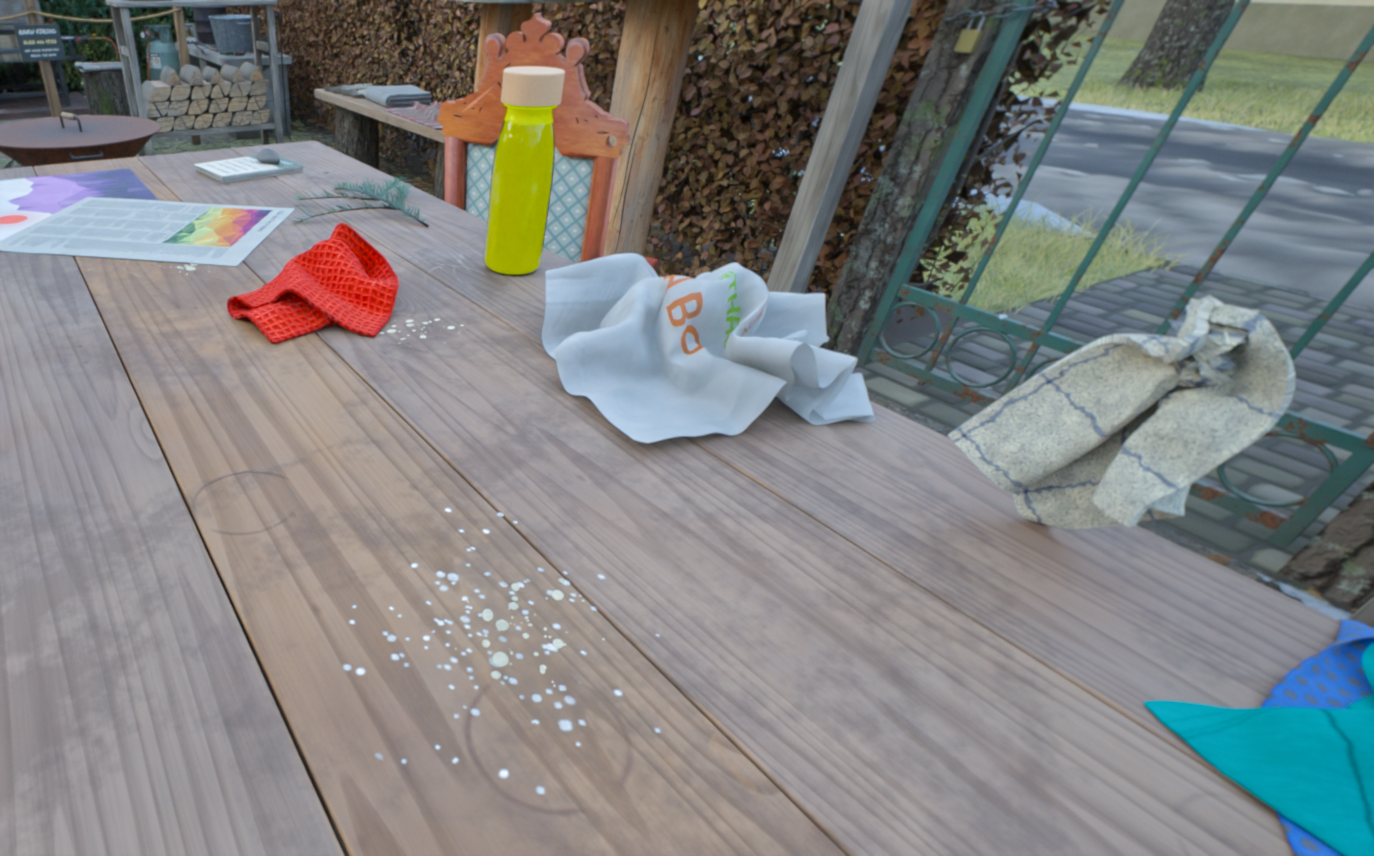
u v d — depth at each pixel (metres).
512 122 0.714
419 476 0.484
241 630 0.372
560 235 1.576
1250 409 0.342
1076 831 0.286
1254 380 0.340
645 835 0.284
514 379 0.598
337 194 1.023
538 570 0.409
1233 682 0.346
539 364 0.621
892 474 0.488
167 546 0.425
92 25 6.958
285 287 0.672
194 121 4.370
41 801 0.295
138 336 0.666
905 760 0.311
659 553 0.421
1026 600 0.391
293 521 0.444
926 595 0.393
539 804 0.294
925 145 1.888
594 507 0.457
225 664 0.353
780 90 2.293
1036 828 0.287
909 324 2.584
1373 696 0.334
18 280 0.783
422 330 0.678
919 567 0.412
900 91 2.011
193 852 0.278
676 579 0.403
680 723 0.326
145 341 0.657
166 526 0.440
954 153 1.848
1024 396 0.415
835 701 0.336
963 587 0.399
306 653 0.359
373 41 4.482
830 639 0.367
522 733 0.322
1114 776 0.305
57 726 0.324
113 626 0.373
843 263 2.220
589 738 0.320
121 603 0.387
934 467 0.495
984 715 0.330
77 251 0.859
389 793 0.298
